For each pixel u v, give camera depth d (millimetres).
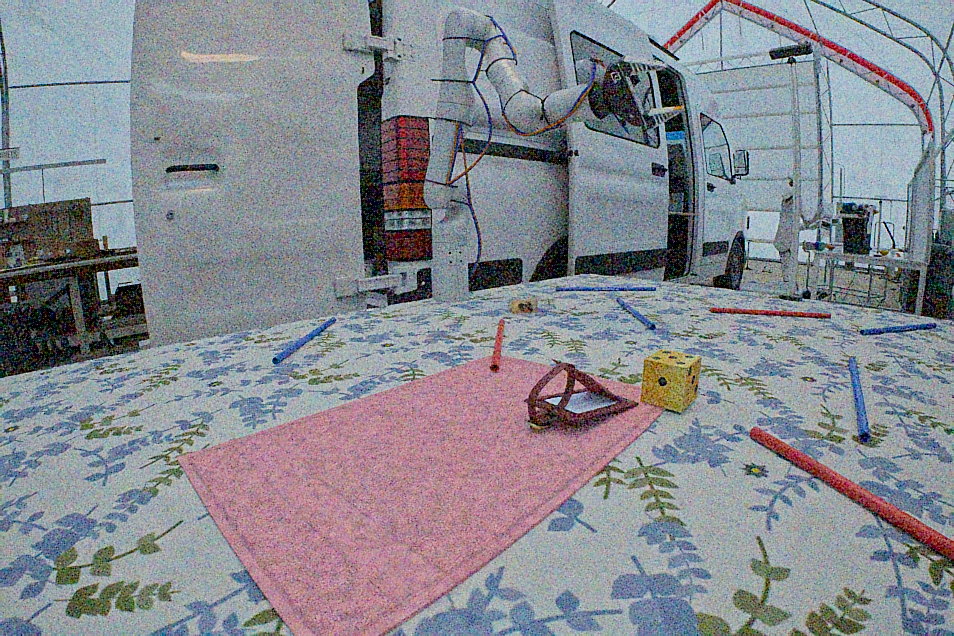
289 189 1570
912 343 621
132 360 702
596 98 730
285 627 202
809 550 225
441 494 329
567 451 386
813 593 190
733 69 9419
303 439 420
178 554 250
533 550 267
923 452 297
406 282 1926
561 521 295
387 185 1893
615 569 243
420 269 1949
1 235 4867
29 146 5138
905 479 268
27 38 4336
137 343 3706
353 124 1688
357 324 937
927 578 170
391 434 431
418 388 553
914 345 609
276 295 1607
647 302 1081
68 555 227
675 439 397
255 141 1451
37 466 331
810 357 597
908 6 4013
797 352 626
